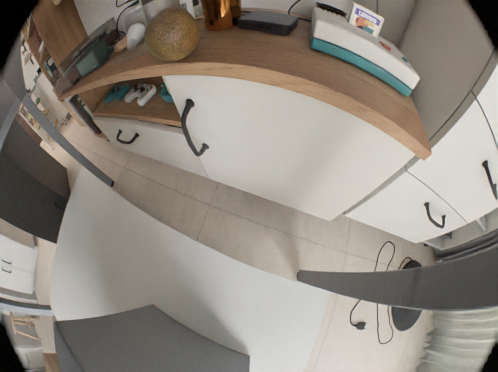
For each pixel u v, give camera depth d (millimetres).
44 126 192
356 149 224
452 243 348
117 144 615
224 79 205
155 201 661
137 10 295
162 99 403
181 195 670
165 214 641
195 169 540
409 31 149
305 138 255
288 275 561
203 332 303
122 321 180
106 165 743
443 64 82
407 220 367
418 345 344
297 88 171
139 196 670
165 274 349
